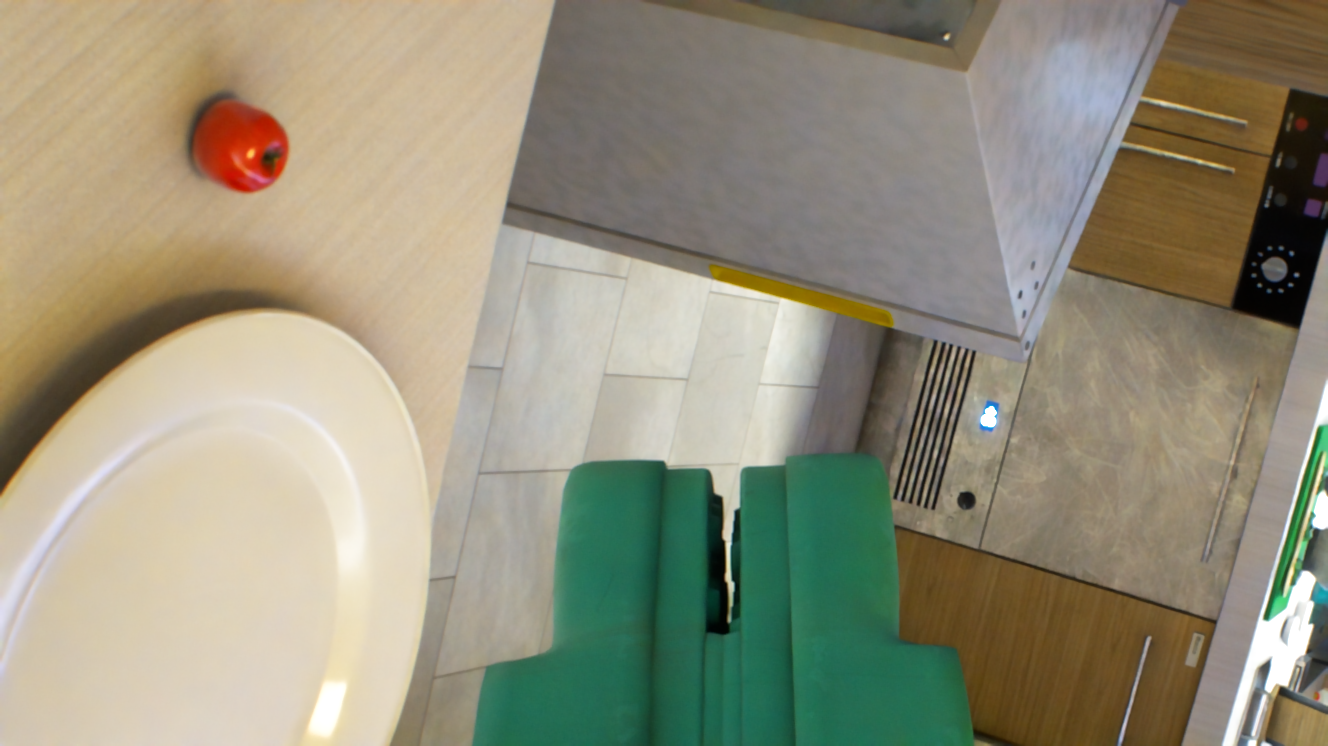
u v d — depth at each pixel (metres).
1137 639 3.902
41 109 0.562
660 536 0.134
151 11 0.593
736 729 0.120
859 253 1.842
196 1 0.611
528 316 2.687
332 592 0.772
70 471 0.594
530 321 2.696
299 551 0.743
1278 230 3.766
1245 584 3.802
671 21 1.601
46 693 0.628
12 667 0.608
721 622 0.140
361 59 0.702
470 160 0.790
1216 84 3.782
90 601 0.636
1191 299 3.845
